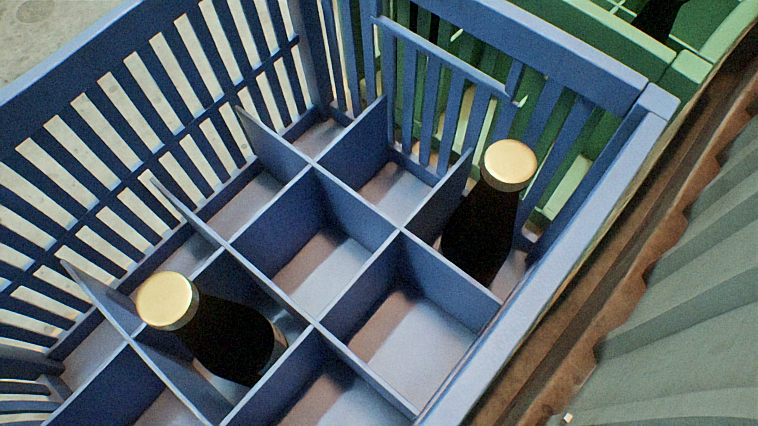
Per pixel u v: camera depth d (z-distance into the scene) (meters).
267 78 0.435
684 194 0.480
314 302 0.447
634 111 0.245
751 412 0.148
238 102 0.423
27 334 0.376
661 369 0.267
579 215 0.212
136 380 0.366
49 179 0.311
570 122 0.302
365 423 0.400
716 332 0.234
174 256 0.472
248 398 0.309
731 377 0.193
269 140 0.415
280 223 0.403
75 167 0.324
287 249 0.446
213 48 0.363
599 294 0.493
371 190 0.498
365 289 0.381
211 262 0.352
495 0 0.273
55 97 0.275
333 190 0.397
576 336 0.440
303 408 0.406
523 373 0.522
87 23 0.791
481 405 0.509
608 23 0.264
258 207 0.493
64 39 0.776
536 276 0.200
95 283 0.380
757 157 0.363
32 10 0.812
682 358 0.250
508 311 0.194
